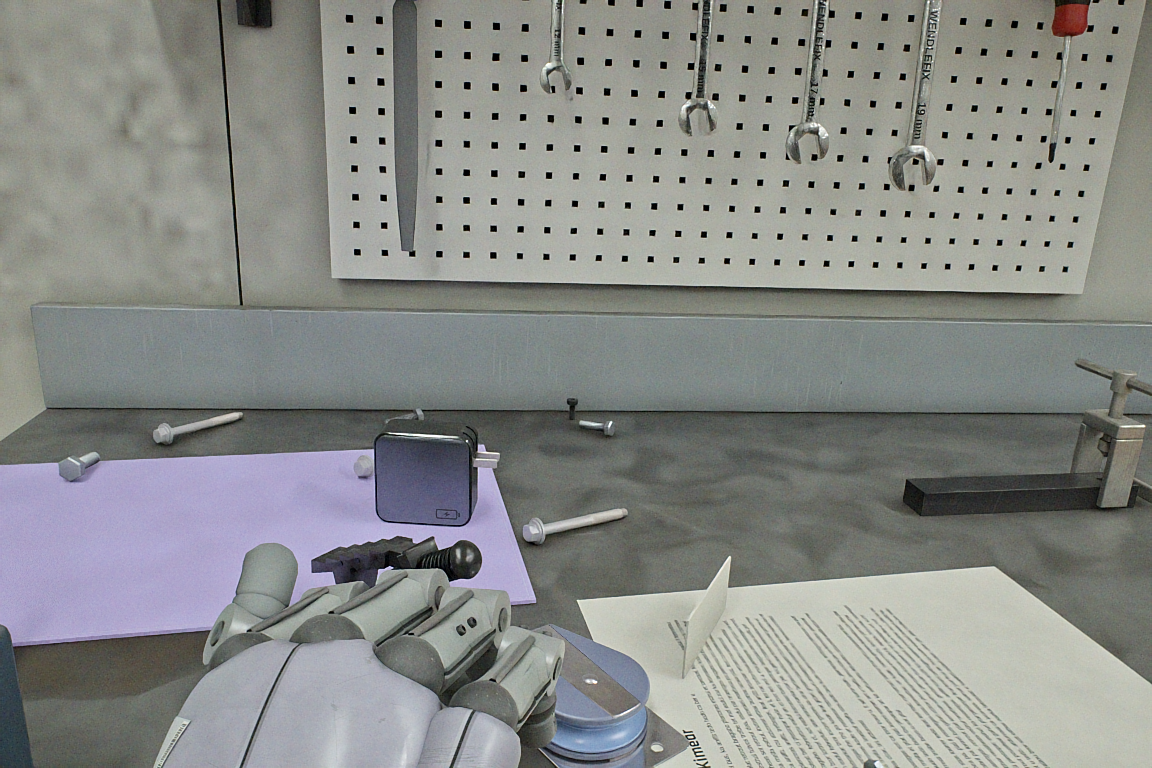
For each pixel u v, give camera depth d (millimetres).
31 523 606
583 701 413
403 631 217
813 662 493
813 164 842
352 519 632
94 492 657
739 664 488
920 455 809
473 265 838
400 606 223
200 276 836
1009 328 906
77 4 757
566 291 876
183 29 771
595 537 627
